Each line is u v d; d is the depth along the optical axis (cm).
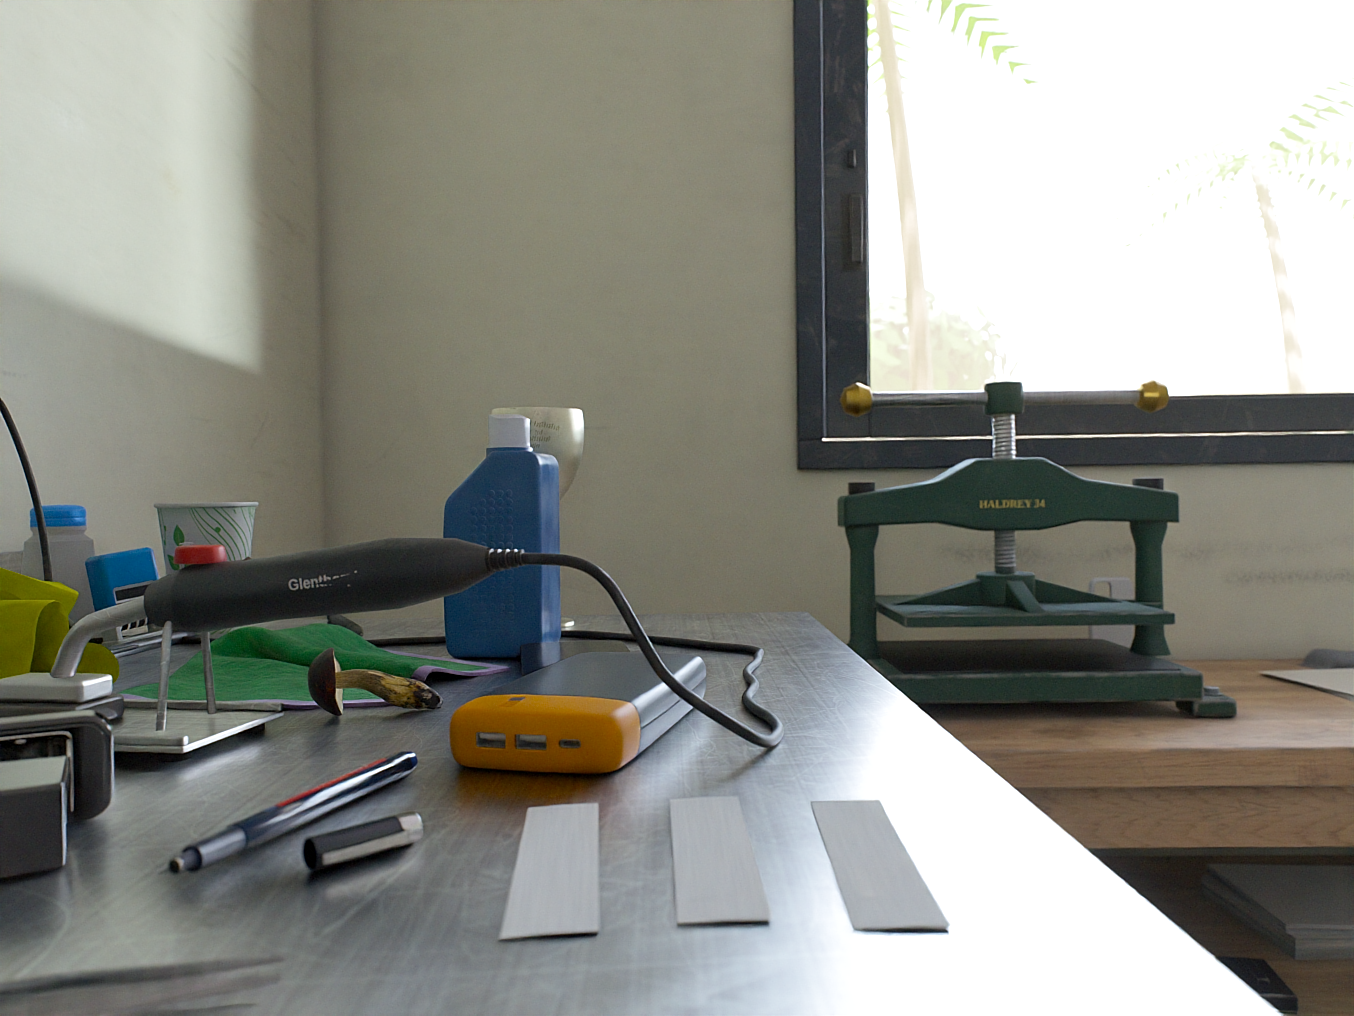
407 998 23.7
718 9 177.3
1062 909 28.3
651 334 177.7
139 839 35.2
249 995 24.1
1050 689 132.2
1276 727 128.1
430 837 34.8
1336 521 179.9
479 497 72.0
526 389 177.5
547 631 73.4
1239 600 179.8
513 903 28.9
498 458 71.8
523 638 71.8
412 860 32.6
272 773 43.2
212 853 31.8
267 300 153.0
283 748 47.5
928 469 178.7
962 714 136.6
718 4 177.3
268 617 47.2
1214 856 175.4
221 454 136.6
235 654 66.2
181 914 28.8
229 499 138.8
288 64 163.8
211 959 26.0
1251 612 179.9
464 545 45.6
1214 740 121.7
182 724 49.2
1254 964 129.6
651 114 177.3
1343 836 122.5
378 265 176.9
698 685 54.2
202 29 133.8
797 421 177.4
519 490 71.7
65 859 32.6
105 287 109.5
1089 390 146.3
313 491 171.3
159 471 120.1
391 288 177.0
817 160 176.3
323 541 175.8
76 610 84.3
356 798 38.7
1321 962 136.9
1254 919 146.1
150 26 120.5
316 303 174.2
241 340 143.5
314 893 30.1
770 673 65.0
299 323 166.1
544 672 51.2
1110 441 177.6
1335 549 180.0
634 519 178.1
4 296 93.2
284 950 26.4
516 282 177.3
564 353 177.6
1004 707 140.7
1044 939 26.4
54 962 26.1
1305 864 171.8
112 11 112.4
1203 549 179.6
